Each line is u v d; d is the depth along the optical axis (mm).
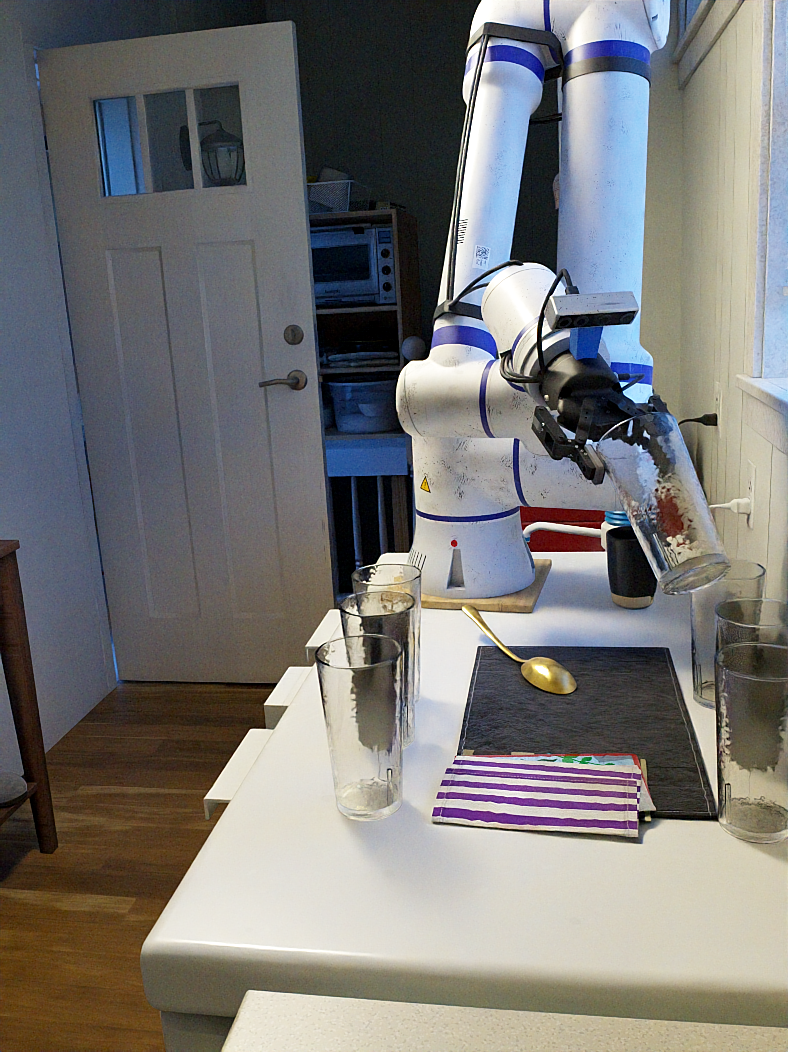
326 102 5209
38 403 2837
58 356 2955
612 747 932
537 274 1069
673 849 768
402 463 3878
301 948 678
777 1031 554
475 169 1251
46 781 2298
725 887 717
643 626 1256
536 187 5142
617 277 1253
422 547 1404
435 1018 581
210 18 4293
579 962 647
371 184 5282
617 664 1129
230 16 4564
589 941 668
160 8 3737
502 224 1239
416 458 1388
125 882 2193
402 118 5165
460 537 1364
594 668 1121
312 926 701
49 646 2883
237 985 677
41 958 1948
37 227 2837
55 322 2938
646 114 1262
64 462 2986
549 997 637
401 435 4056
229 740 2871
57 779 2689
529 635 1249
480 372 1169
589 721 989
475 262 1219
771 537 1492
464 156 1221
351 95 5178
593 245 1252
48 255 2899
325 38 5124
